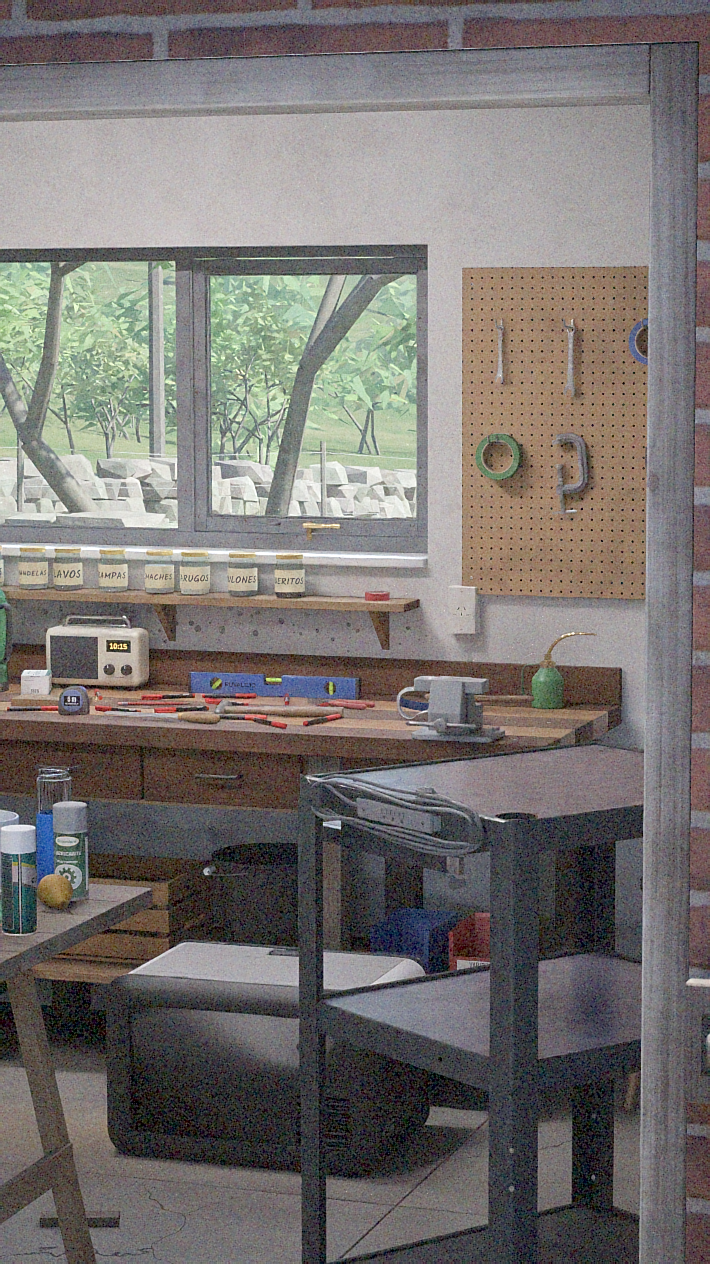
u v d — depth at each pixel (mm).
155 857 7111
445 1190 5933
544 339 6847
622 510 6829
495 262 6889
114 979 6141
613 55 2246
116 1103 6163
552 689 6806
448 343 6951
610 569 6854
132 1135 6152
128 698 7021
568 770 4837
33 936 4921
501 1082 4366
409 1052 4559
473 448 6936
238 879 6722
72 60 2399
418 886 7053
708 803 2285
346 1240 5616
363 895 7185
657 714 2292
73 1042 7140
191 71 2365
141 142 7162
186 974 6141
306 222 7039
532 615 6955
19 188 7288
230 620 7224
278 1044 6022
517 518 6918
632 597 6844
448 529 7003
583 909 5169
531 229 6850
